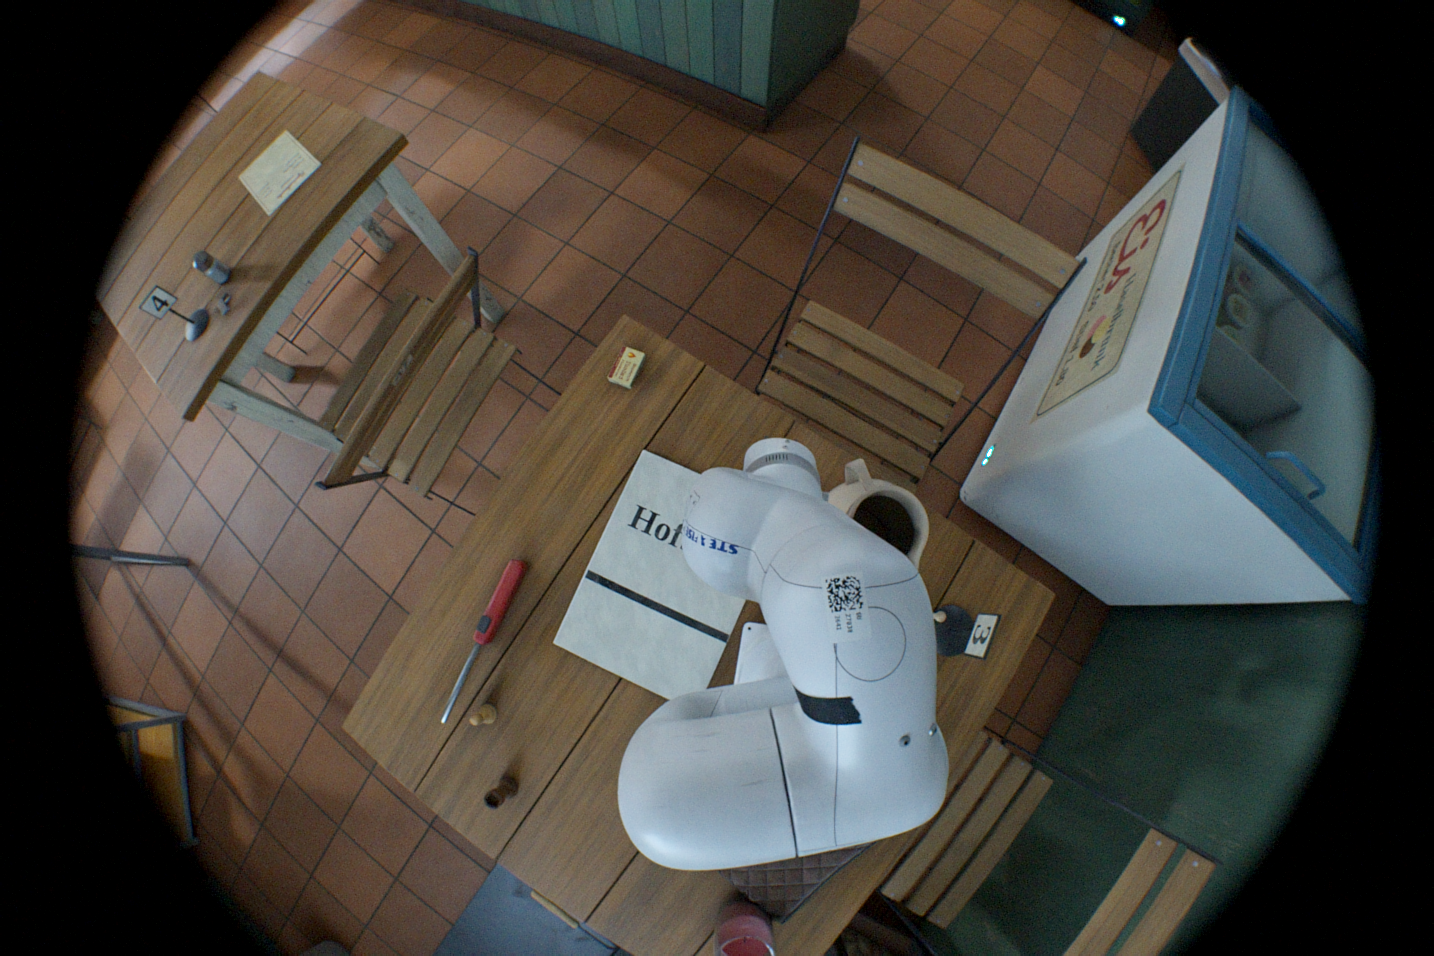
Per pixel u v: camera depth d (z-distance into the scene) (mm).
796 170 1718
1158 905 580
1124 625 1330
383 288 1654
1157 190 1092
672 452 762
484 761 682
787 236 1665
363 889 1288
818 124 1760
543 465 760
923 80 1813
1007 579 724
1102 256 1305
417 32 1927
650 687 699
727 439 765
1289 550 687
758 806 232
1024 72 1838
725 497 360
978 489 1335
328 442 1241
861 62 1829
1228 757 774
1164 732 972
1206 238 740
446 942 1259
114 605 1446
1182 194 924
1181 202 912
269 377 1601
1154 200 1084
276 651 1427
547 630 717
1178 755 896
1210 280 720
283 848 1303
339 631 1441
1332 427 815
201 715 1380
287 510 1512
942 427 1081
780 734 254
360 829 1327
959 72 1827
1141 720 1062
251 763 1355
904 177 773
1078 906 871
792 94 1741
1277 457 648
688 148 1740
